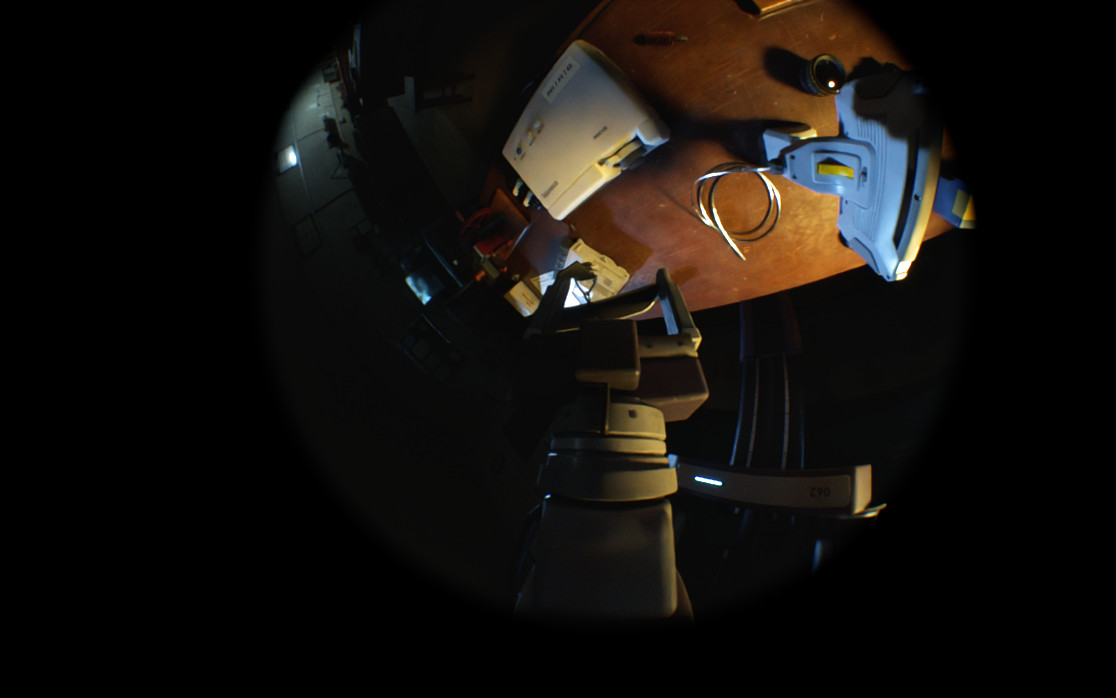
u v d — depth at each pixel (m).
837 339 0.773
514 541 0.590
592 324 0.103
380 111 1.335
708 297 0.484
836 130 0.135
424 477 0.723
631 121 0.222
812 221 0.248
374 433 0.636
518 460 1.586
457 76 0.848
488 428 2.440
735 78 0.175
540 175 0.342
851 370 0.566
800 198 0.240
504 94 1.074
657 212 0.401
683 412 0.094
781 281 0.355
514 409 2.605
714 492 0.182
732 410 0.958
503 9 0.509
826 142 0.090
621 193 0.407
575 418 0.073
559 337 0.121
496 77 0.972
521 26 0.630
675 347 0.112
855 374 0.528
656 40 0.170
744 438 0.367
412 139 1.907
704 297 0.490
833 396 0.569
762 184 0.266
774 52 0.115
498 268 0.930
